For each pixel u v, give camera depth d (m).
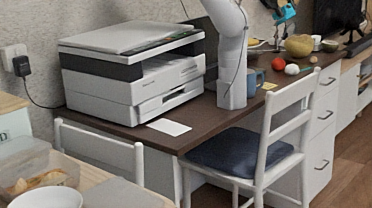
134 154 1.156
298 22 2.979
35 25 1.511
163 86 1.455
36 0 1.496
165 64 1.503
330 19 2.934
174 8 2.022
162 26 1.600
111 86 1.395
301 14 2.988
